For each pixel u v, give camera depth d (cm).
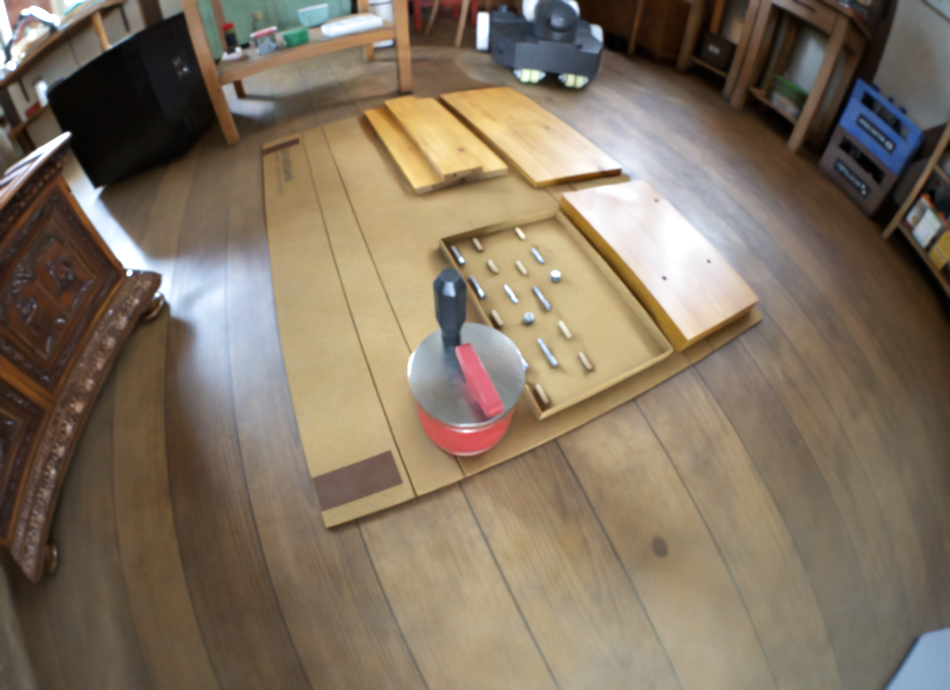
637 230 66.3
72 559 34.8
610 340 56.9
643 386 52.9
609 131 98.2
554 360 54.0
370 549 42.0
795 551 37.1
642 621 35.7
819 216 84.9
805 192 92.6
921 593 22.1
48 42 72.7
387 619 37.3
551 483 46.4
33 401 34.0
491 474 47.3
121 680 25.5
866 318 61.6
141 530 40.2
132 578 35.8
